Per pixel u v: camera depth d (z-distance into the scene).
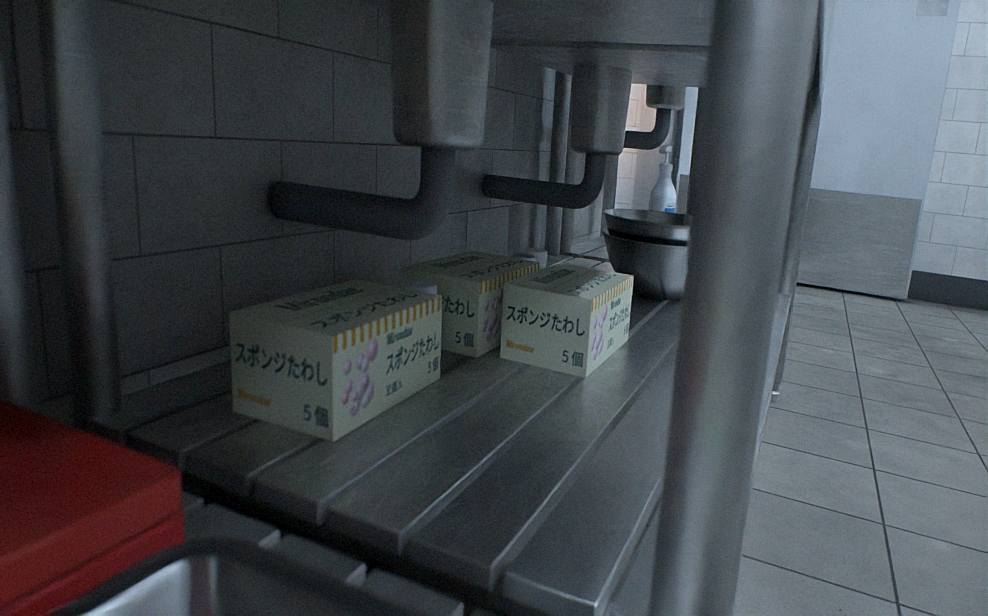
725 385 0.278
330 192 0.788
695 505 0.291
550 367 0.811
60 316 0.609
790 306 1.401
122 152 0.642
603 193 2.004
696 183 0.278
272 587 0.290
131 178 0.654
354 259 0.996
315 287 0.924
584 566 0.442
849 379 1.655
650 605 0.320
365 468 0.541
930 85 2.515
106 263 0.571
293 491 0.499
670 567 0.303
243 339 0.598
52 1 0.511
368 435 0.598
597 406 0.713
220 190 0.754
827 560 0.891
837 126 2.668
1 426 0.408
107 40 0.615
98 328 0.573
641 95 3.077
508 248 1.504
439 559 0.449
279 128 0.823
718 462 0.285
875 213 2.663
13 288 0.506
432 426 0.631
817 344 1.947
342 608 0.277
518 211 1.527
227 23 0.733
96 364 0.577
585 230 2.003
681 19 0.686
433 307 0.712
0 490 0.343
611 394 0.750
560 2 0.657
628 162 3.155
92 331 0.570
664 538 0.306
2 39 0.537
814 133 1.330
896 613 0.798
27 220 0.573
